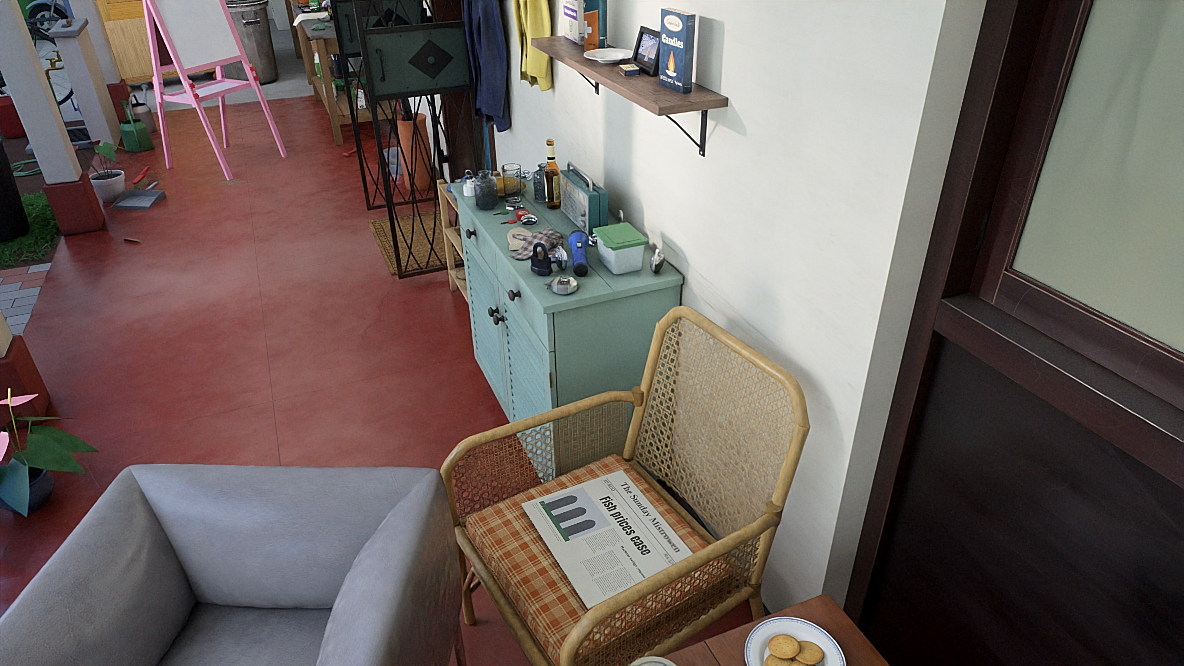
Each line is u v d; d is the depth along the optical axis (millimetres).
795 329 1701
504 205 2584
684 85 1770
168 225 4595
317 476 1623
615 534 1831
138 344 3453
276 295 3829
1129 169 1109
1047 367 1222
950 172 1315
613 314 2111
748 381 1779
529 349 2280
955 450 1479
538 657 1631
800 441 1626
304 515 1580
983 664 1536
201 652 1531
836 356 1585
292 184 5160
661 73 1840
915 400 1517
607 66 2026
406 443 2836
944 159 1311
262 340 3467
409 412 2996
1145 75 1062
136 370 3274
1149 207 1095
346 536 1579
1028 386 1262
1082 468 1232
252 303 3762
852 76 1369
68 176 4362
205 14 5098
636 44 1992
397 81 3435
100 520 1528
